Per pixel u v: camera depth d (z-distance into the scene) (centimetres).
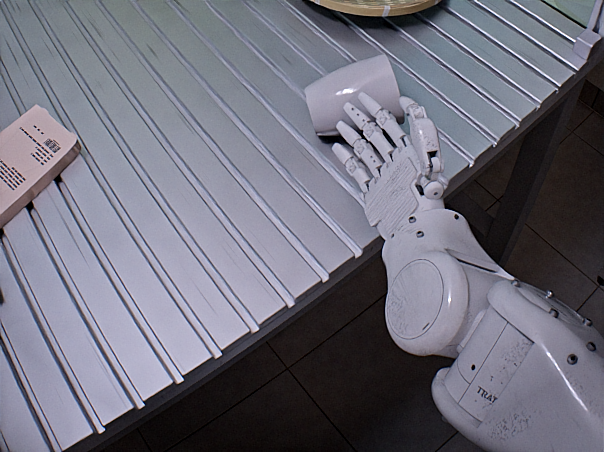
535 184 102.4
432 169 52.0
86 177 68.5
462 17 88.6
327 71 81.0
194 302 57.2
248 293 58.0
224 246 62.0
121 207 66.9
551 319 34.5
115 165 69.9
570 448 28.7
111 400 49.3
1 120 74.9
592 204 148.4
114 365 53.0
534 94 76.9
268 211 66.6
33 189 65.7
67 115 75.7
